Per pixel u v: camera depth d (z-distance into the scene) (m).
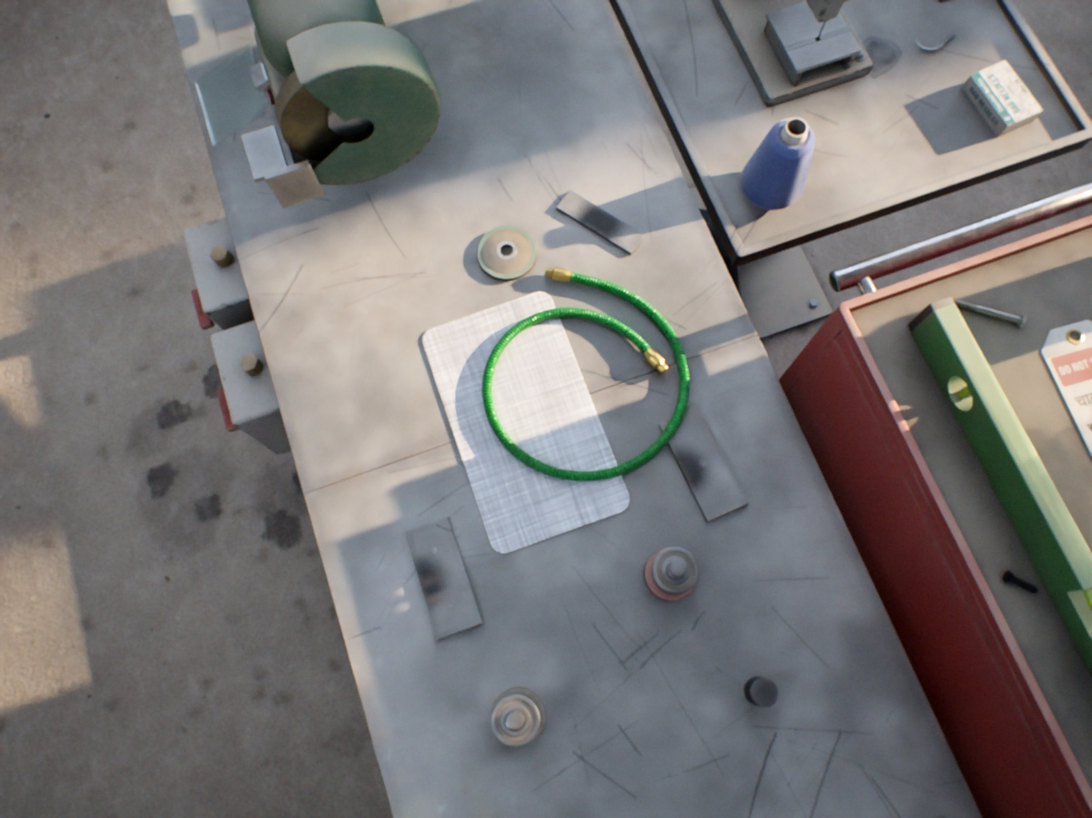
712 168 1.071
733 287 0.980
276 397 0.956
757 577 0.884
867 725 0.840
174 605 1.698
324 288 0.992
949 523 0.747
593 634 0.872
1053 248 0.832
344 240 1.010
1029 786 0.765
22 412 1.824
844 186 1.060
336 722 1.626
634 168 1.029
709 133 1.086
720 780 0.829
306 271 0.999
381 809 1.580
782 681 0.854
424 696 0.858
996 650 0.740
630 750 0.839
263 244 1.011
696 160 1.062
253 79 0.798
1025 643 0.726
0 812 1.594
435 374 0.956
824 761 0.832
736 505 0.901
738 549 0.893
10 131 2.031
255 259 1.005
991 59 1.108
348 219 1.018
